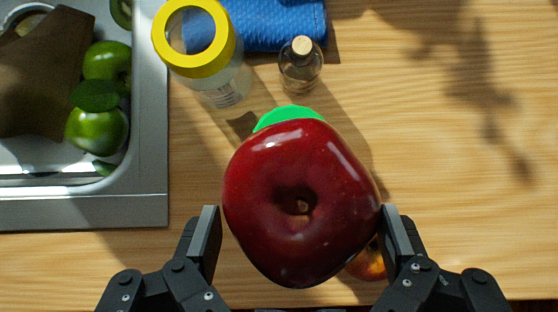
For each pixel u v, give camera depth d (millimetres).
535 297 378
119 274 143
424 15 400
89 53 492
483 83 394
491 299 129
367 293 378
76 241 383
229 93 348
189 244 165
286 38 383
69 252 382
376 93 394
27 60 501
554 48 397
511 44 398
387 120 392
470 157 388
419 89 394
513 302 1251
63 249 383
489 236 382
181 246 164
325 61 397
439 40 398
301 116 265
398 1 402
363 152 389
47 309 378
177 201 386
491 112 392
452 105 393
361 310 1251
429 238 382
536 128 391
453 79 395
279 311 130
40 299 379
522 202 385
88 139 482
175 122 392
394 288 129
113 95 500
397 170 388
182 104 394
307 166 165
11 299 379
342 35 399
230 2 394
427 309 145
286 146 166
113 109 502
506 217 384
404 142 390
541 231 382
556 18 400
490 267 380
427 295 131
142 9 398
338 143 172
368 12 401
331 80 395
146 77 392
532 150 389
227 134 391
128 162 385
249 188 169
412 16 400
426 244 382
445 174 387
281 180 167
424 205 385
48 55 517
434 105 393
